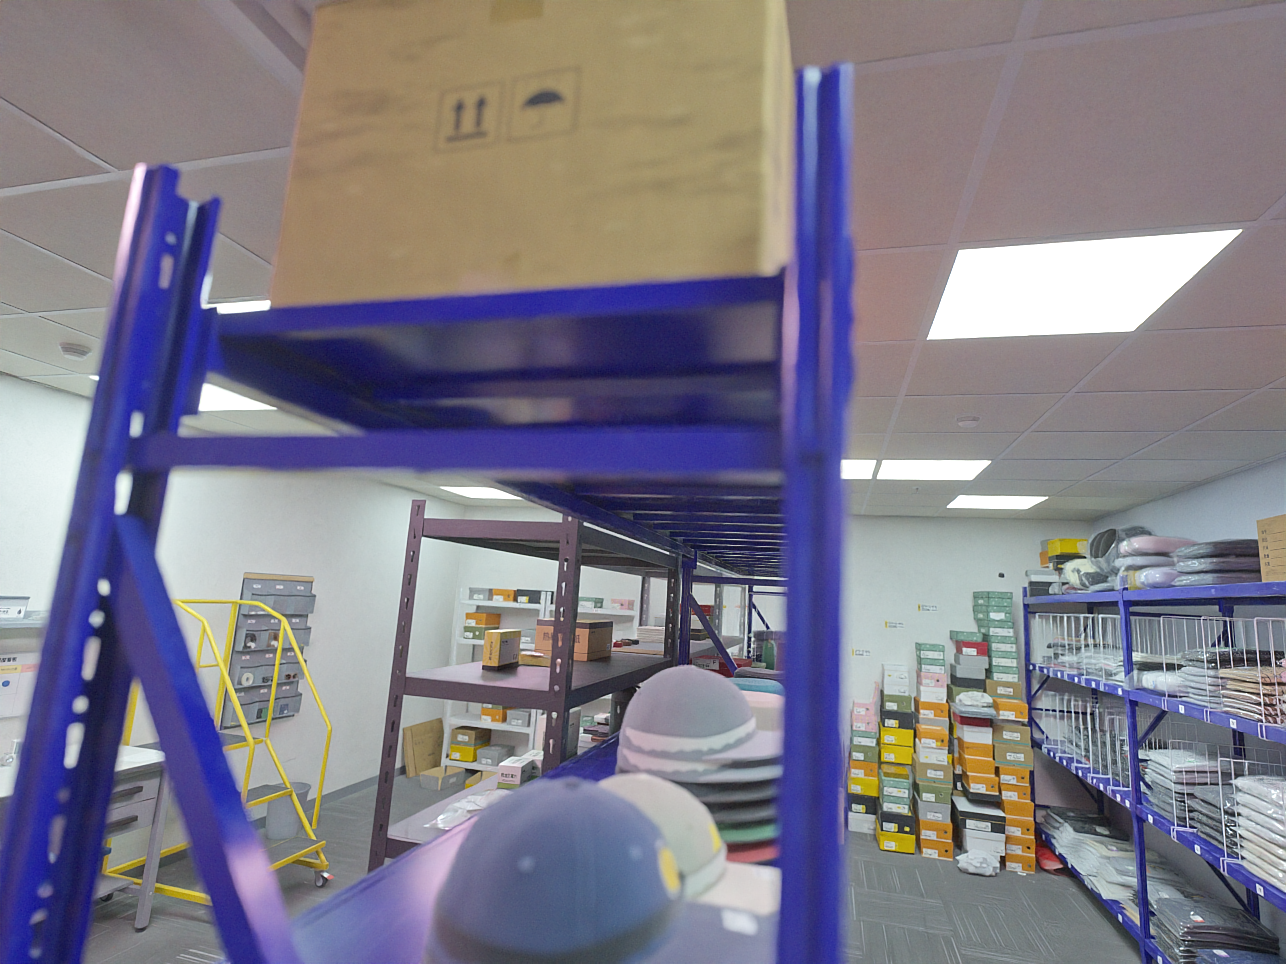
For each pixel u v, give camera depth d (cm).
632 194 47.5
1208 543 295.9
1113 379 241.2
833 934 29.1
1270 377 230.2
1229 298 177.9
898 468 407.6
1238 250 155.4
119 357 46.7
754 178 45.0
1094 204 141.6
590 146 49.2
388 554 599.7
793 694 31.3
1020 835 480.2
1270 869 249.2
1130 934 387.7
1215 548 293.6
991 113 117.6
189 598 413.7
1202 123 117.2
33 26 111.6
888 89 113.9
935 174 135.1
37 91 126.9
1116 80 109.2
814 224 35.6
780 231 54.6
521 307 45.3
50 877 44.8
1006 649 538.5
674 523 176.9
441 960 45.4
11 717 323.0
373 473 42.3
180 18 108.2
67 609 43.8
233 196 158.3
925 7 98.2
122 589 44.7
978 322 200.4
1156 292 176.1
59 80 123.7
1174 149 124.0
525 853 45.6
